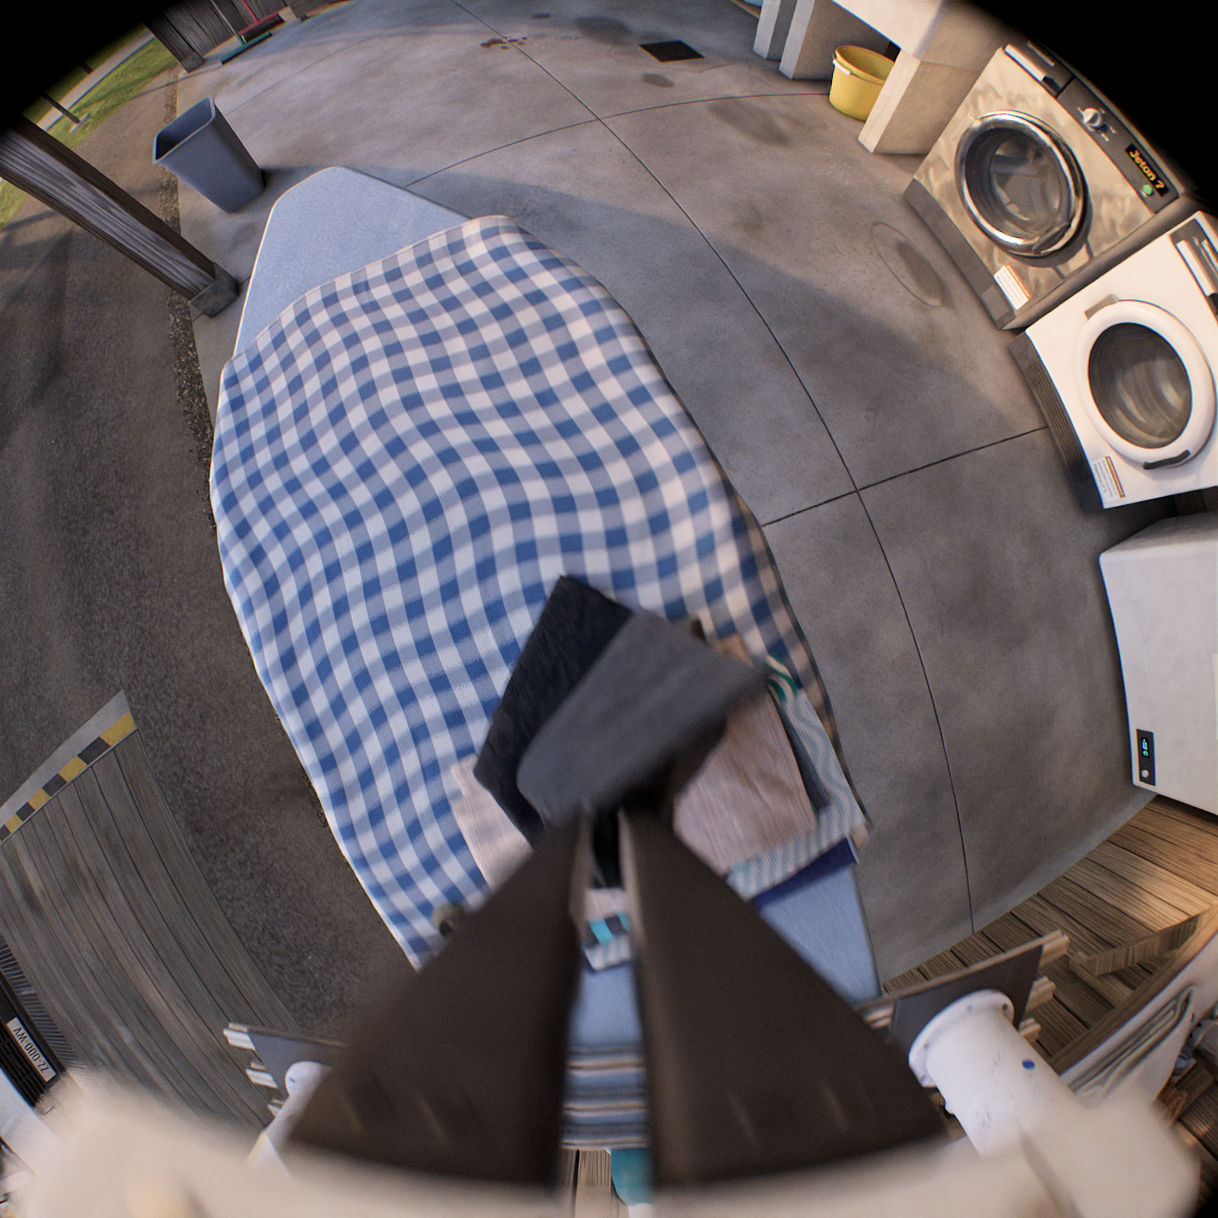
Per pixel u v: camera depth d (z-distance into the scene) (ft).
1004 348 3.262
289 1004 4.859
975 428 3.459
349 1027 0.168
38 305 3.878
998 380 3.338
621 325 1.034
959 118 1.657
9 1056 5.159
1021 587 3.628
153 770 4.584
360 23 2.809
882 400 3.528
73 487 4.227
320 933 4.644
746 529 1.097
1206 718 2.402
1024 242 2.123
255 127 3.305
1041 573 3.582
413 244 1.033
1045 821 3.890
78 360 3.987
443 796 1.230
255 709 4.355
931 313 3.310
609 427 1.085
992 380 3.348
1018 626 3.681
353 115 3.281
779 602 1.120
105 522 4.245
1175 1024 0.998
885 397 3.520
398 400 1.105
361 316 1.078
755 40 2.533
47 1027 6.080
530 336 1.063
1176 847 2.779
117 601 4.353
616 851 0.626
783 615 1.121
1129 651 3.305
